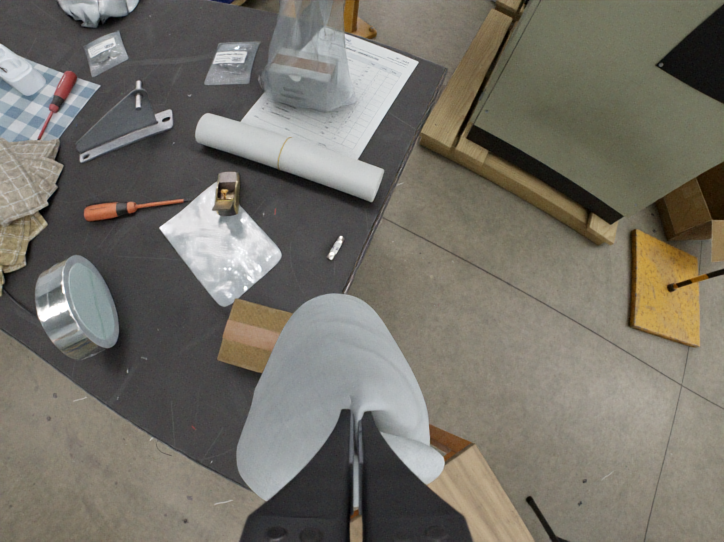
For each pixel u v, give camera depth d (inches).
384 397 5.76
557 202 58.76
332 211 22.13
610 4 28.41
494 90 47.12
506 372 53.81
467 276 57.42
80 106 22.96
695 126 33.68
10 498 41.60
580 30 32.36
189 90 23.90
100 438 45.44
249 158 21.68
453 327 55.04
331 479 3.44
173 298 19.91
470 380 53.08
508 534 19.23
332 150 23.17
